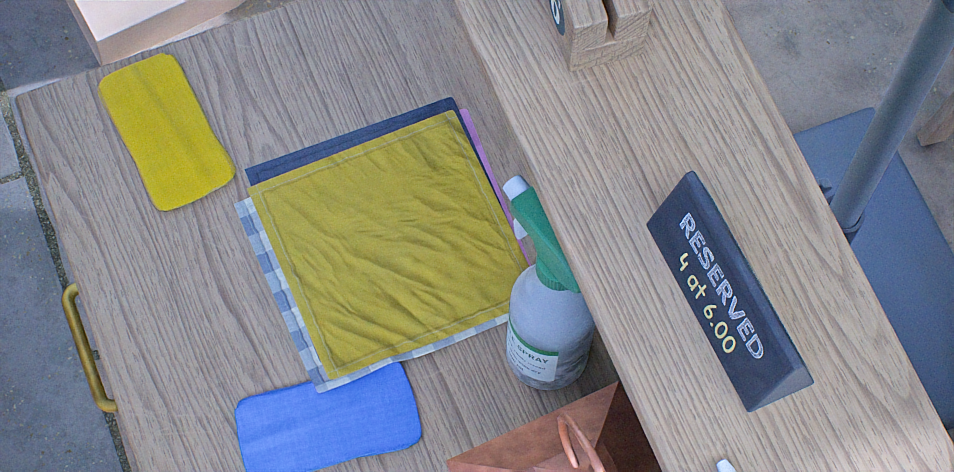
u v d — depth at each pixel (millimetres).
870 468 1056
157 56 1538
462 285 1459
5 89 2546
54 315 2409
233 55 1546
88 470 2325
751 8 2598
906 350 2323
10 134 2520
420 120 1519
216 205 1491
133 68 1532
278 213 1483
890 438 1063
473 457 1181
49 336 2397
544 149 1136
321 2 1566
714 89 1153
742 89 1153
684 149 1137
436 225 1479
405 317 1448
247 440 1404
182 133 1505
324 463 1397
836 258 1108
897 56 2566
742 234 1114
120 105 1518
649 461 1178
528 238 1480
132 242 1477
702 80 1156
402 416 1413
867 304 1096
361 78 1537
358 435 1406
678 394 1073
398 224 1480
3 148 2506
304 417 1410
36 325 2403
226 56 1545
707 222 1055
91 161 1506
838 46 2573
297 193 1490
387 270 1464
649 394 1073
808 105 2535
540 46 1165
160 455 1407
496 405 1424
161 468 1403
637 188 1126
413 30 1556
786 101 2538
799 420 1067
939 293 2354
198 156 1499
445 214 1483
